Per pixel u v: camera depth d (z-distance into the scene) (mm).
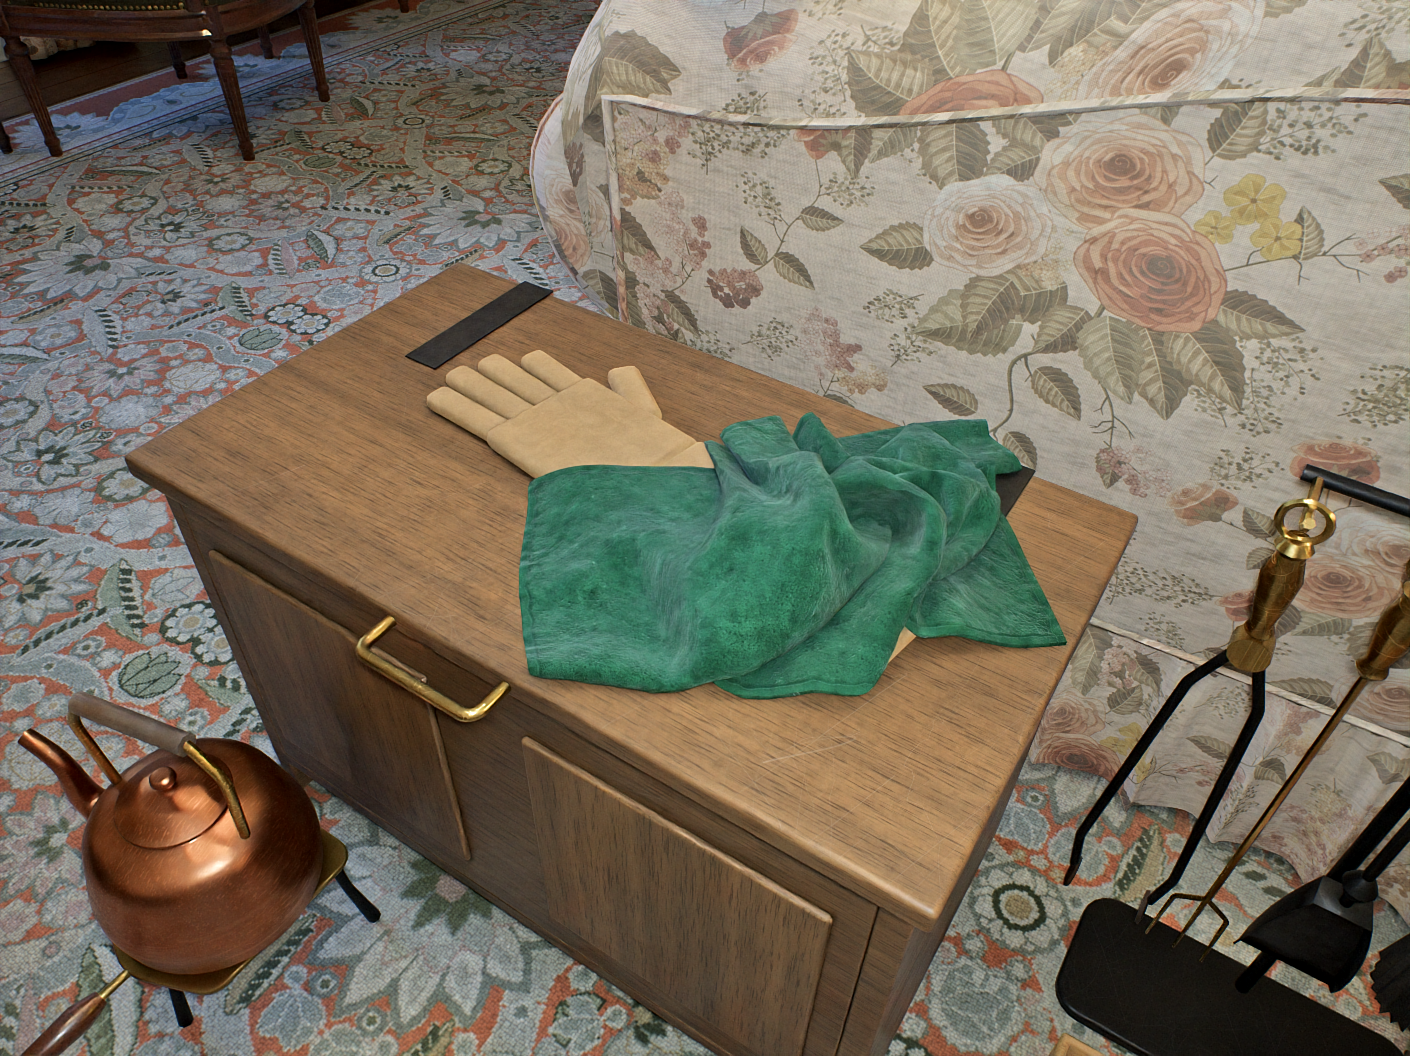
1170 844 1074
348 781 986
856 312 921
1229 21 645
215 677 1207
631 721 621
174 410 1591
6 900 996
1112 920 995
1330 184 670
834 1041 718
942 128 778
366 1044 907
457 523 747
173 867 764
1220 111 677
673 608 652
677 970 785
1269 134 671
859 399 984
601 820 707
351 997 938
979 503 702
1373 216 668
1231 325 758
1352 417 754
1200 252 738
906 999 842
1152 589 953
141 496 1441
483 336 929
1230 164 693
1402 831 699
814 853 563
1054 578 720
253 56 2785
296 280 1892
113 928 782
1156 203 733
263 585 809
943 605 669
